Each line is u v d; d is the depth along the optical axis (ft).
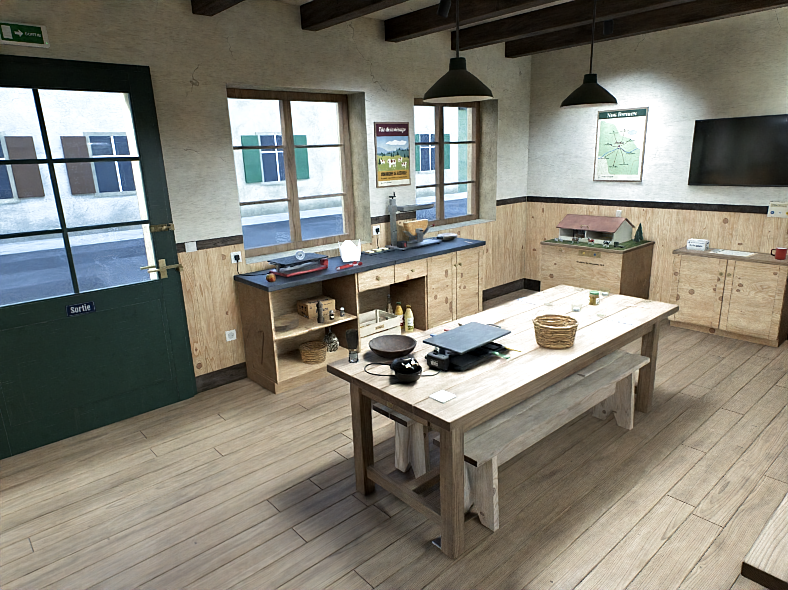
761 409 11.985
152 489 9.845
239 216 13.651
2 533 8.856
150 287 12.316
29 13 10.187
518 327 10.391
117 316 11.943
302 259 13.644
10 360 10.769
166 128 12.127
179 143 12.369
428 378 8.215
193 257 13.049
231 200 13.435
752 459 10.145
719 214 16.663
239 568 7.892
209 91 12.615
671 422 11.568
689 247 16.836
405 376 7.936
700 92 16.393
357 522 8.763
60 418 11.566
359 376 8.379
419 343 9.714
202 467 10.474
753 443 10.671
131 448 11.259
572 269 18.330
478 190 20.946
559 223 19.112
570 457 10.372
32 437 11.282
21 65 10.085
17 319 10.735
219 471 10.320
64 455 11.101
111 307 11.842
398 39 15.508
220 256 13.501
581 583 7.415
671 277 18.113
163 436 11.691
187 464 10.595
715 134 16.136
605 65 18.346
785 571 4.377
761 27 14.994
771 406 12.105
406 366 7.985
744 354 15.043
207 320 13.572
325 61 14.517
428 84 17.131
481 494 8.492
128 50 11.365
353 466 10.315
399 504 9.166
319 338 15.956
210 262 13.356
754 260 15.210
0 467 10.767
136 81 11.391
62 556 8.282
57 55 10.576
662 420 11.640
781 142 14.994
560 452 10.552
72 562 8.151
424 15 14.390
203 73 12.454
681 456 10.301
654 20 15.440
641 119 17.766
